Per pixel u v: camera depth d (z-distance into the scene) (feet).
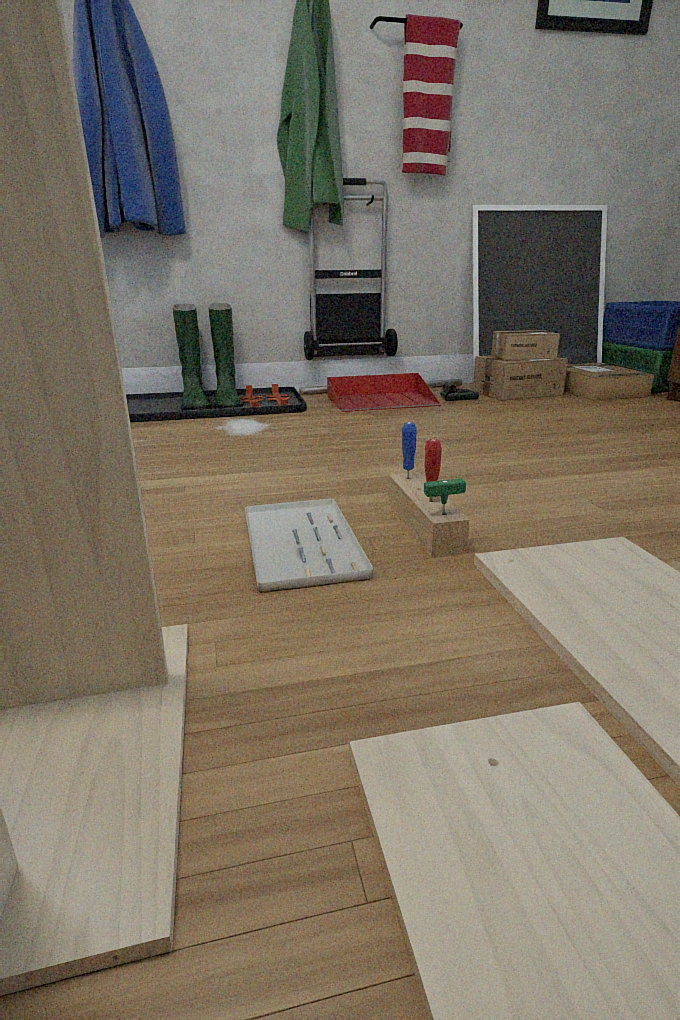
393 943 1.495
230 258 7.454
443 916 1.498
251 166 7.129
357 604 2.983
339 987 1.408
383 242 7.608
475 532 3.785
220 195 7.170
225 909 1.577
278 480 4.766
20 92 1.557
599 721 2.206
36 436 1.882
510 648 2.628
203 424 6.541
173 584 3.196
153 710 2.200
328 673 2.476
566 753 1.988
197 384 7.197
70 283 1.742
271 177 7.218
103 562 2.091
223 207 7.225
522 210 7.998
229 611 2.935
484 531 3.798
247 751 2.082
